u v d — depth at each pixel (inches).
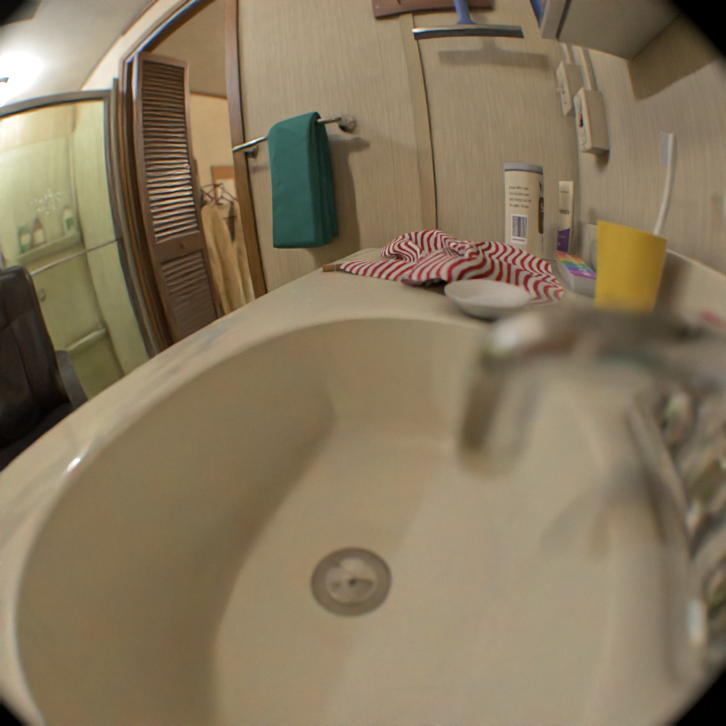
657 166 6.47
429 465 11.20
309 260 34.30
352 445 12.50
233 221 67.81
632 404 4.59
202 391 9.11
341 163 27.18
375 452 12.14
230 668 4.92
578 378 2.29
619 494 3.46
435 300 12.42
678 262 5.75
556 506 5.60
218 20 33.32
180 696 3.53
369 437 12.66
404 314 11.39
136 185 41.79
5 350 22.24
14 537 2.87
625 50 3.83
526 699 2.16
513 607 5.17
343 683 4.80
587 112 10.41
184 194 49.91
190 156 48.32
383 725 3.51
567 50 10.23
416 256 18.58
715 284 3.78
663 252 5.57
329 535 9.22
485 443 3.04
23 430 24.76
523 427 2.86
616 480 3.72
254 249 36.18
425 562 7.93
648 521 2.76
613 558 2.67
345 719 3.76
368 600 7.05
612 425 4.83
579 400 5.81
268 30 20.42
